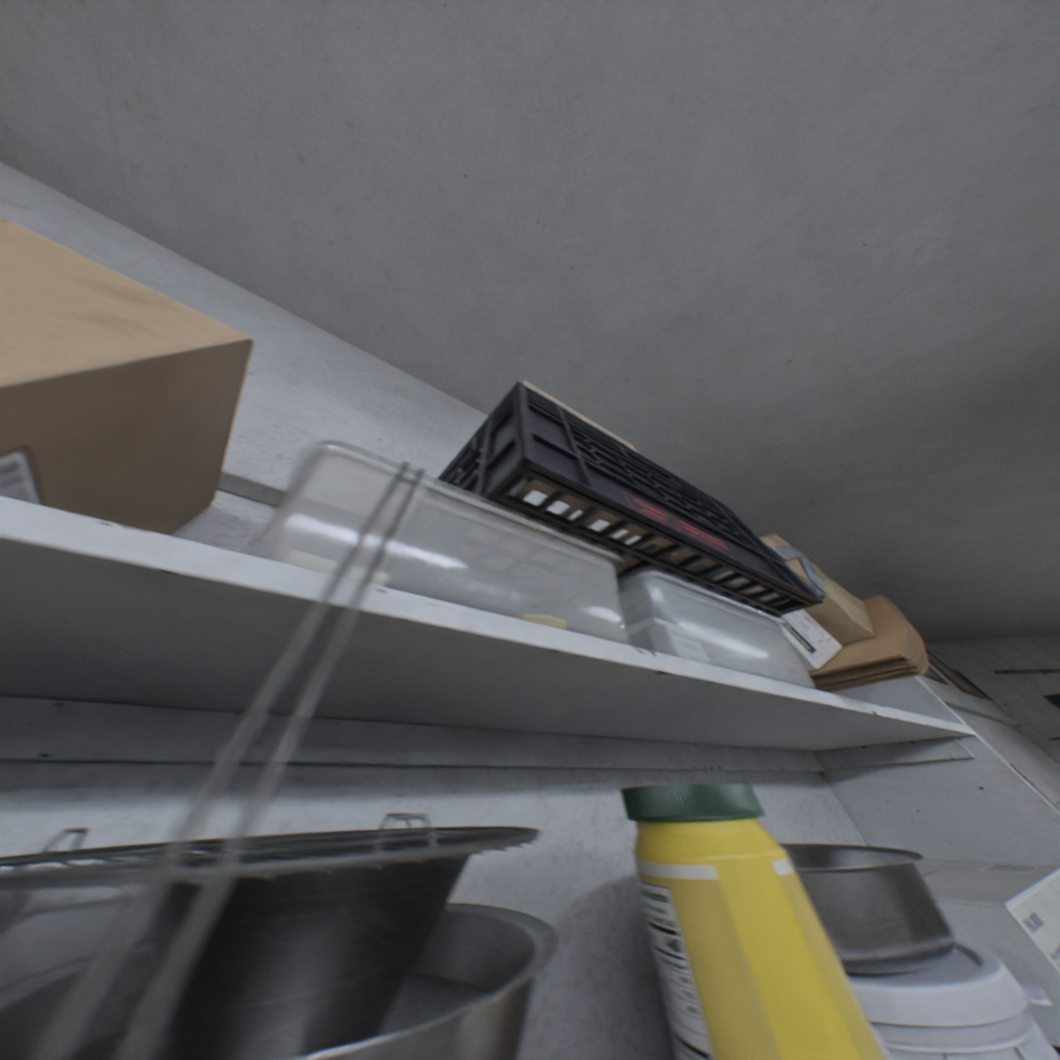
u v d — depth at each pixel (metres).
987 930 0.285
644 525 0.312
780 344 0.959
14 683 0.231
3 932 0.200
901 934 0.226
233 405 0.343
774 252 0.779
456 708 0.332
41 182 0.774
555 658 0.228
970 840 0.599
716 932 0.182
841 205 0.702
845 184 0.675
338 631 0.135
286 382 0.709
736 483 1.501
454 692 0.286
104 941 0.213
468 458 0.445
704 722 0.441
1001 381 1.001
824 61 0.556
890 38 0.533
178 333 0.247
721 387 1.092
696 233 0.760
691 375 1.064
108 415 0.213
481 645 0.205
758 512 1.680
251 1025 0.134
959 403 1.074
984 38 0.527
